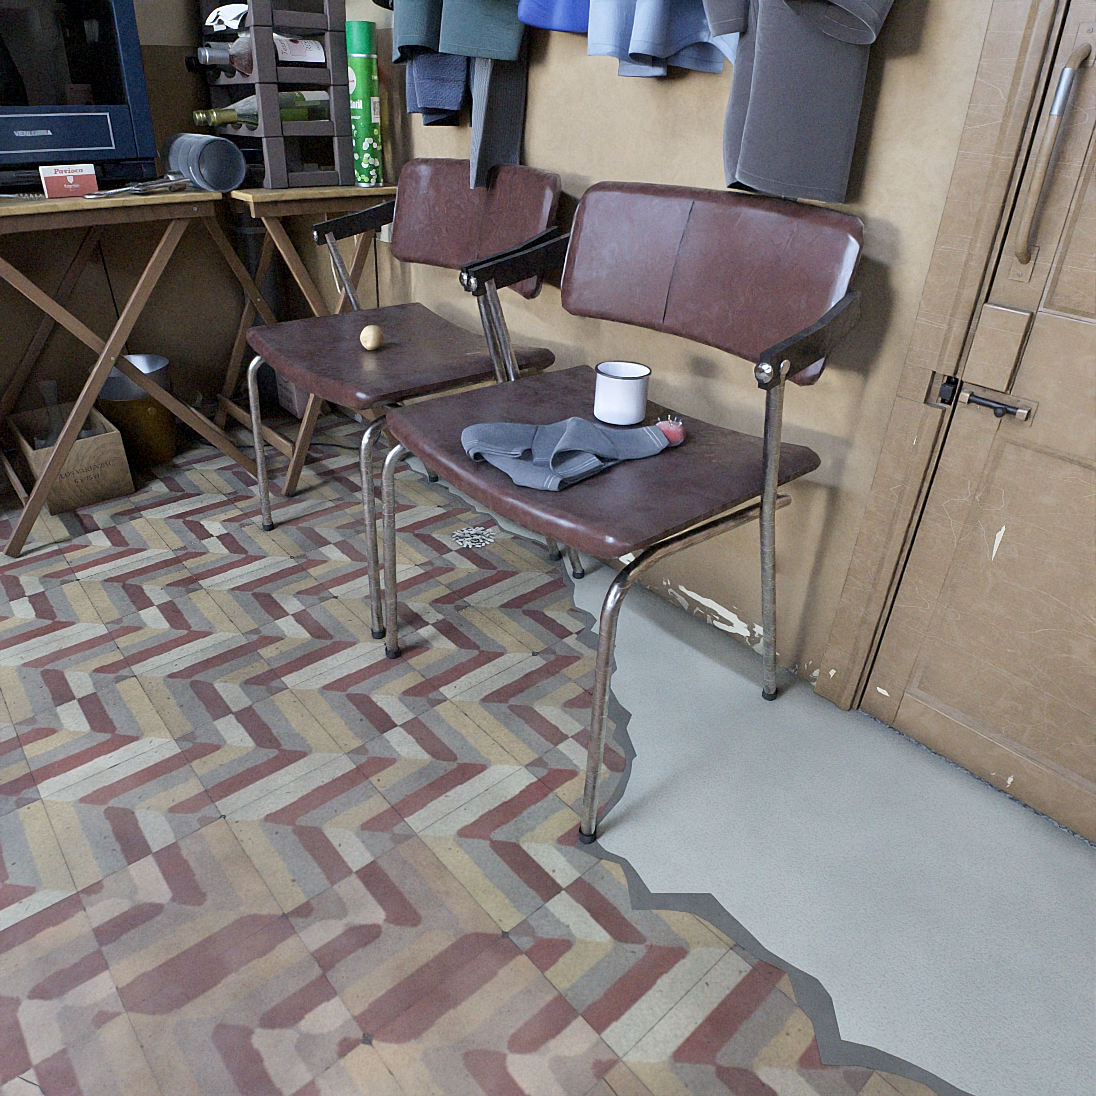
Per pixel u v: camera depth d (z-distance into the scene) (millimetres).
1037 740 1090
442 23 1289
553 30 1248
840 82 893
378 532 1791
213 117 1521
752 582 1401
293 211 1616
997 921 960
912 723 1234
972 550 1079
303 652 1397
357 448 2197
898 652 1213
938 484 1078
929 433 1048
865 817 1108
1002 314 927
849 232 922
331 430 2322
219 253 2304
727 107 1037
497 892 985
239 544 1720
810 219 975
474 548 1743
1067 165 836
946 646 1156
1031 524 1005
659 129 1235
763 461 956
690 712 1295
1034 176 827
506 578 1639
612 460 1044
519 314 1650
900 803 1133
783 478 1012
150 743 1183
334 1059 795
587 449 1012
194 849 1018
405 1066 793
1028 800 1119
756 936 939
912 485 1090
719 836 1073
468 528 1822
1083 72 793
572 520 886
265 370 2447
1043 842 1072
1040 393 939
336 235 1609
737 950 924
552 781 1154
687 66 1102
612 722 1269
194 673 1332
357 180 1690
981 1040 827
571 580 1640
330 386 1286
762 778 1170
